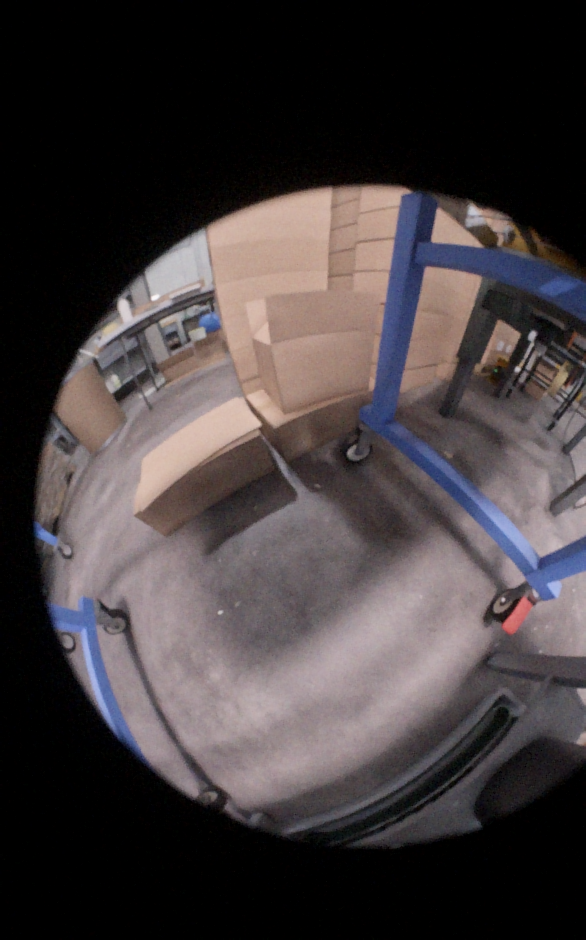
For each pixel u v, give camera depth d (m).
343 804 0.135
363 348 0.453
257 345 0.377
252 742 0.213
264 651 0.340
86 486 0.449
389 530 0.515
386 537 0.505
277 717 0.264
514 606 0.342
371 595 0.431
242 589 0.401
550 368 1.082
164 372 0.967
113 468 0.537
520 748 0.106
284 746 0.224
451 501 0.581
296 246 0.244
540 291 0.068
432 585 0.452
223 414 0.490
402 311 0.213
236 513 0.496
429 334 0.655
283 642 0.357
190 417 0.735
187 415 0.748
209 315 1.861
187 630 0.321
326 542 0.484
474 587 0.454
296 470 0.587
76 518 0.342
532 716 0.135
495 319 0.393
